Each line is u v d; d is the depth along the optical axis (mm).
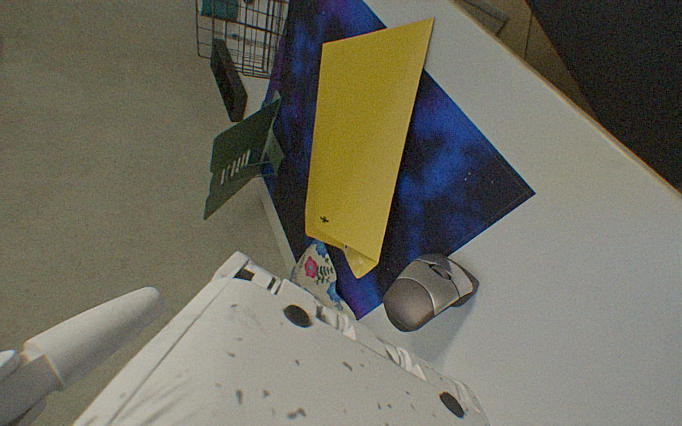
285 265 753
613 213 221
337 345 58
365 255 432
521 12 892
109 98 841
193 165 826
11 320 485
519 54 909
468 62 300
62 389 67
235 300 52
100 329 72
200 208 755
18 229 563
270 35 661
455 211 330
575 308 248
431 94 339
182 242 683
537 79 252
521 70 261
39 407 62
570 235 245
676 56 354
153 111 882
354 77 419
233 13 821
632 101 391
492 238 300
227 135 535
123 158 747
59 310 518
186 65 1079
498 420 316
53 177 647
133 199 694
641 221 209
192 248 684
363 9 415
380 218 390
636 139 397
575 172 237
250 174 776
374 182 389
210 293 55
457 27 305
